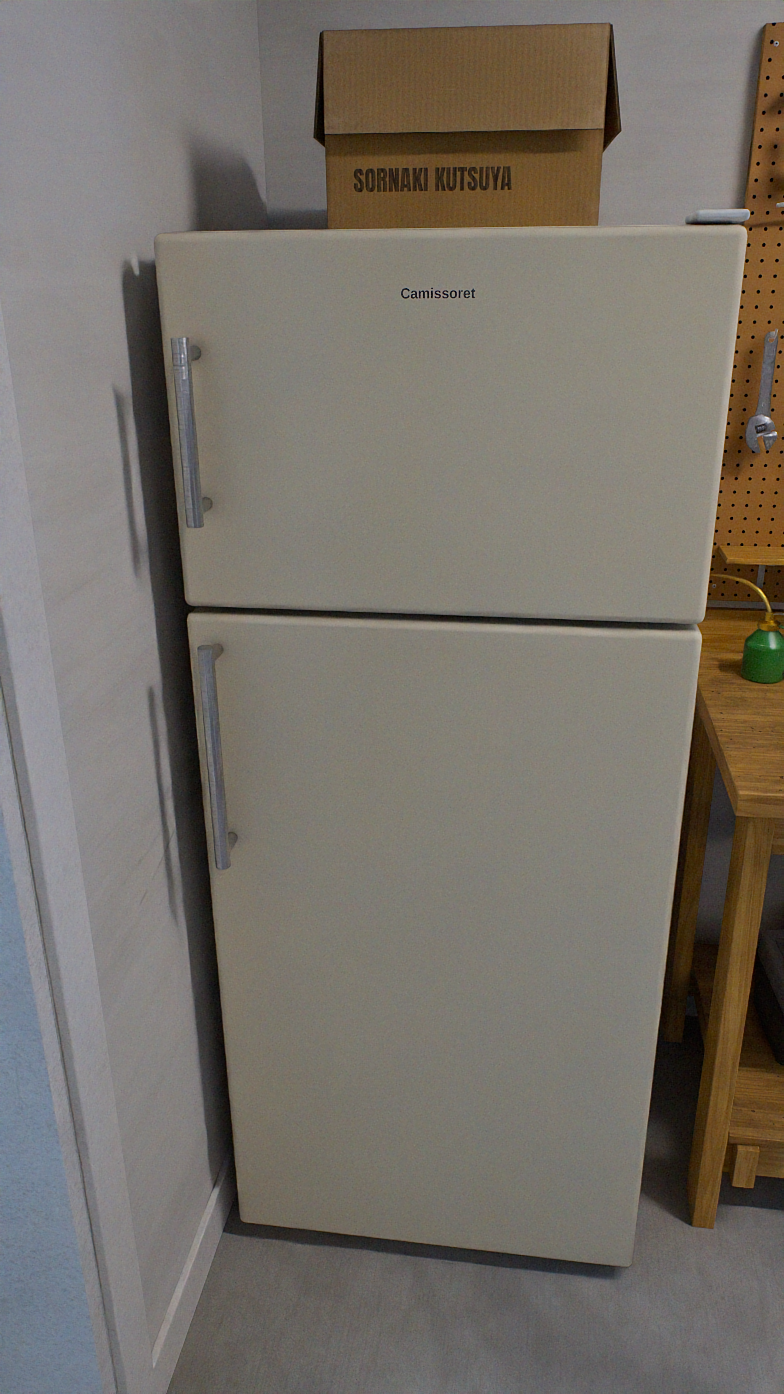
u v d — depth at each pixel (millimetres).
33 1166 1229
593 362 1204
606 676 1348
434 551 1317
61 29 1084
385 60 1305
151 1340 1553
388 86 1312
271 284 1222
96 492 1222
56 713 1112
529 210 1364
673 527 1263
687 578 1284
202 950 1712
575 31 1279
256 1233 1861
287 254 1207
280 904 1558
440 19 1736
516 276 1181
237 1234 1859
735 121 1731
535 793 1427
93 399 1202
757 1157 1786
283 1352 1653
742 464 1913
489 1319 1703
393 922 1542
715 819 2223
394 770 1444
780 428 1880
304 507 1319
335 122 1327
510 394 1231
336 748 1444
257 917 1573
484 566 1315
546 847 1457
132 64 1267
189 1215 1709
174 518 1486
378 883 1519
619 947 1502
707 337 1177
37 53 1037
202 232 1220
